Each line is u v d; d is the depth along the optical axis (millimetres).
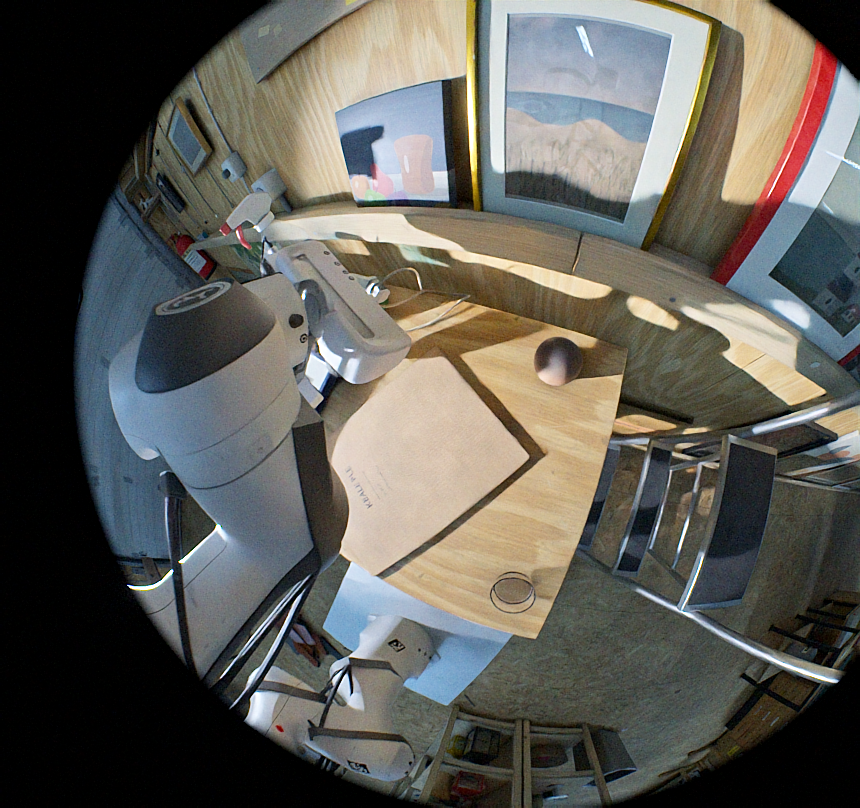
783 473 862
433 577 252
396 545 264
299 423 93
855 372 169
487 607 237
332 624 299
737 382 463
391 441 316
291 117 151
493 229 252
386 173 243
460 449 315
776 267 172
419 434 321
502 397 343
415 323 389
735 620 615
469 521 283
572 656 677
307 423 98
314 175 281
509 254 282
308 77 94
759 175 127
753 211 145
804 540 720
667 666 565
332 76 108
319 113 161
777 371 361
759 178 130
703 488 975
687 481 996
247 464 59
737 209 177
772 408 482
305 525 89
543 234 239
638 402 768
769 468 378
